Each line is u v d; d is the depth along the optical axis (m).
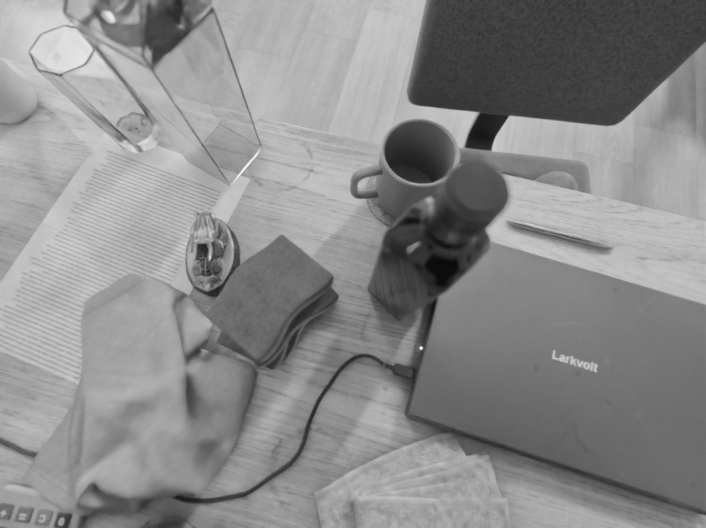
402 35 1.474
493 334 0.394
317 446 0.380
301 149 0.478
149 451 0.335
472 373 0.382
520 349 0.390
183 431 0.339
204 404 0.369
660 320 0.402
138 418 0.357
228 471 0.372
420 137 0.401
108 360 0.382
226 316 0.310
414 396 0.374
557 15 0.490
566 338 0.394
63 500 0.349
